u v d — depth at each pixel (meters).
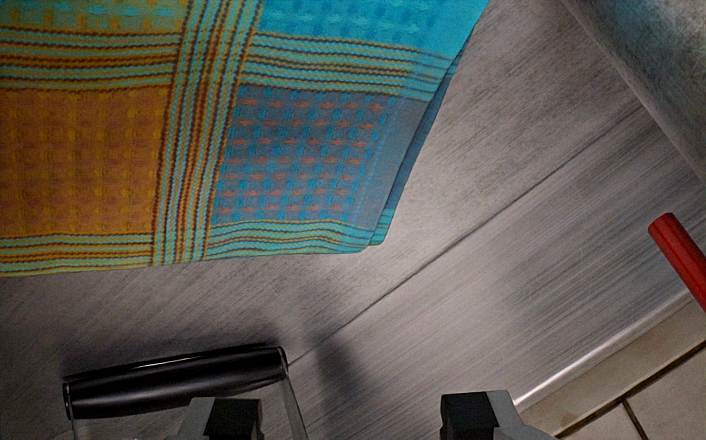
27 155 0.200
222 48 0.208
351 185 0.280
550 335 0.344
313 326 0.399
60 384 0.331
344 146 0.262
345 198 0.285
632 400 0.334
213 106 0.222
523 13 0.270
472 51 0.274
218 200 0.256
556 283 0.353
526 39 0.283
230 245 0.277
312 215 0.284
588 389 0.348
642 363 0.338
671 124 0.201
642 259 0.334
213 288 0.324
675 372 0.328
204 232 0.263
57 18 0.170
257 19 0.203
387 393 0.380
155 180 0.233
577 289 0.346
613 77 0.333
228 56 0.212
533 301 0.356
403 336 0.389
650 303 0.324
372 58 0.233
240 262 0.317
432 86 0.252
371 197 0.287
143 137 0.218
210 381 0.353
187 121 0.221
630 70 0.213
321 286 0.366
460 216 0.372
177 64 0.204
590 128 0.360
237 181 0.253
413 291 0.396
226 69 0.216
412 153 0.276
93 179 0.222
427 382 0.370
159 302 0.313
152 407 0.338
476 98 0.299
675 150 0.345
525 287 0.361
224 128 0.231
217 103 0.221
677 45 0.188
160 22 0.187
